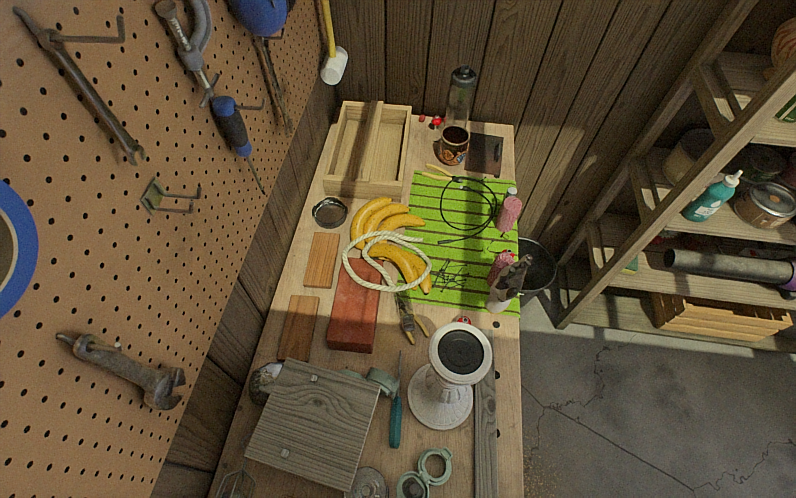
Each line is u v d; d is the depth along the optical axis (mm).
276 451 622
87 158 385
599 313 1820
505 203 1050
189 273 584
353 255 1077
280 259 1038
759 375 1778
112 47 397
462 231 1122
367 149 1180
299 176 1108
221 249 670
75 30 355
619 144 1393
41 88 332
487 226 1133
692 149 1226
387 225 1067
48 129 342
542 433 1640
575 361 1802
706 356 1822
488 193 1198
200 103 532
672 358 1815
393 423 834
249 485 790
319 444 628
